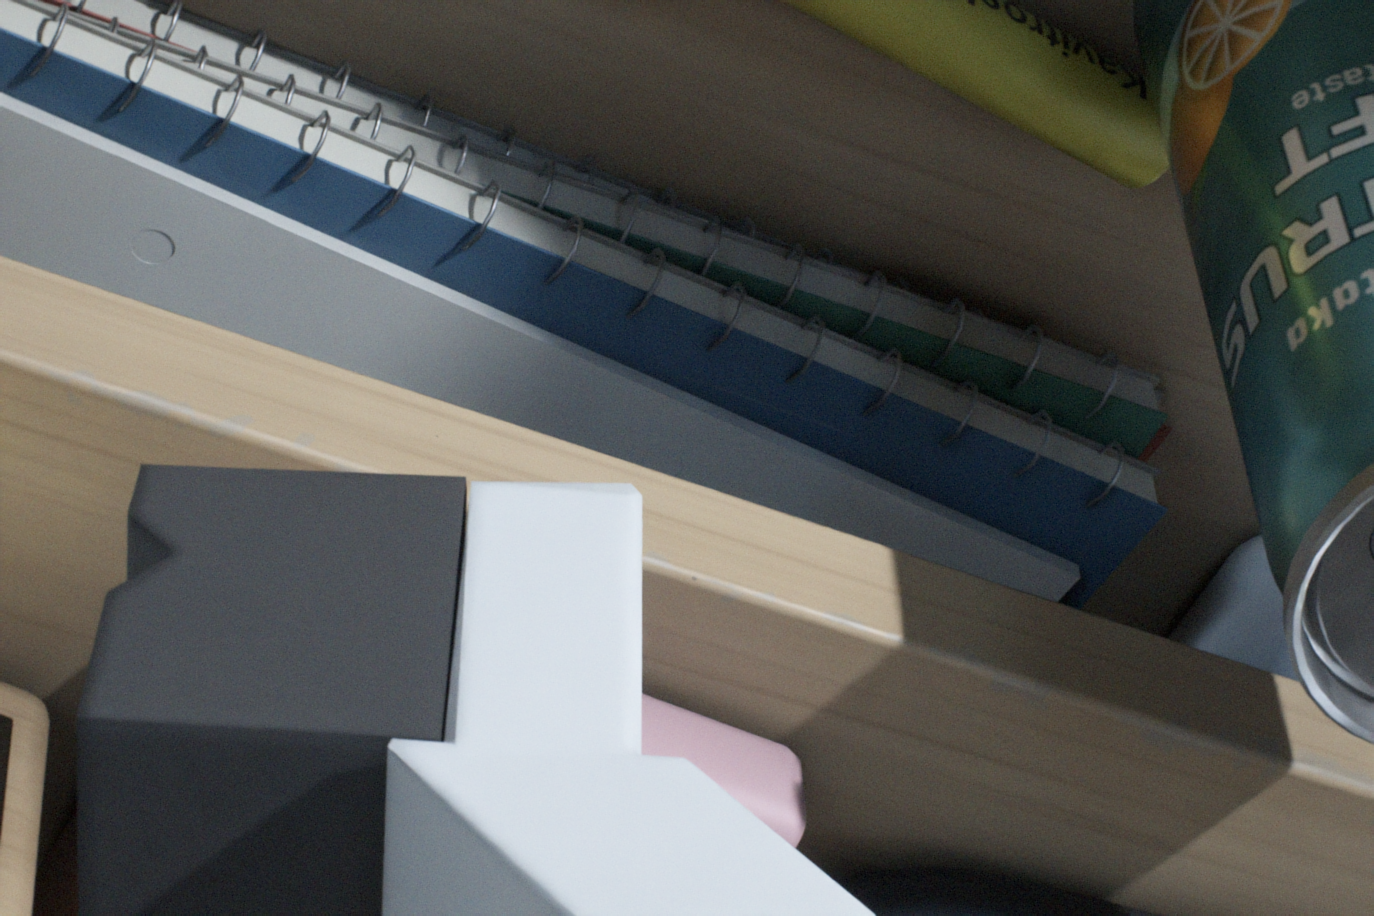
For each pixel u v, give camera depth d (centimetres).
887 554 45.5
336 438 42.2
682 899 8.6
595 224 50.6
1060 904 46.6
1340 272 41.6
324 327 49.9
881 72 51.5
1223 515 57.6
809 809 46.2
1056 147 51.1
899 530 53.0
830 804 46.2
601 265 50.1
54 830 45.8
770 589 43.9
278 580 10.0
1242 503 57.4
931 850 46.8
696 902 8.6
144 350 41.8
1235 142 44.6
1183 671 46.6
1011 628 45.5
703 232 51.7
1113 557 53.9
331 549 10.1
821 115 52.0
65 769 45.1
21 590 43.0
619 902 8.6
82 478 41.9
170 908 9.5
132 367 41.5
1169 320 54.9
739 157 52.4
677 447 51.7
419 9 50.4
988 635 45.2
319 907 9.5
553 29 50.8
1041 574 53.7
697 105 51.8
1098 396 53.1
